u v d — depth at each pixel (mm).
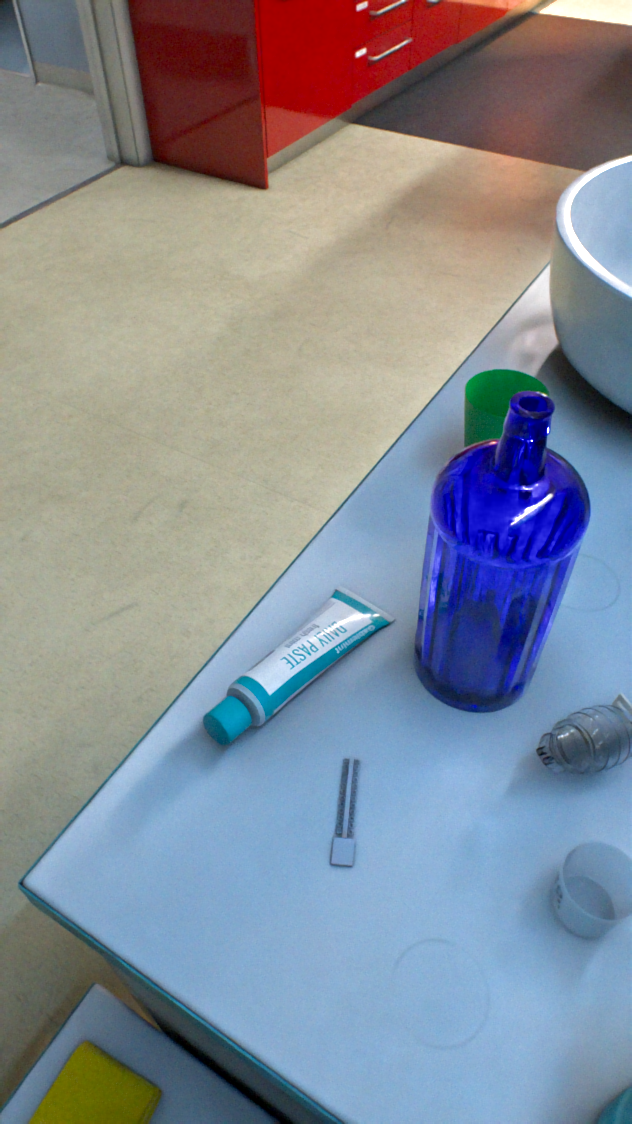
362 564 606
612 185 791
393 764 491
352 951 417
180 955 416
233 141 2757
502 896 435
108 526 1656
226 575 1559
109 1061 542
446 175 2889
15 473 1775
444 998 401
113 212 2701
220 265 2434
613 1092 373
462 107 3382
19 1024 1027
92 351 2112
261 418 1905
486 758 493
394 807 471
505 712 515
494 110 3353
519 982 406
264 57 2532
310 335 2156
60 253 2499
